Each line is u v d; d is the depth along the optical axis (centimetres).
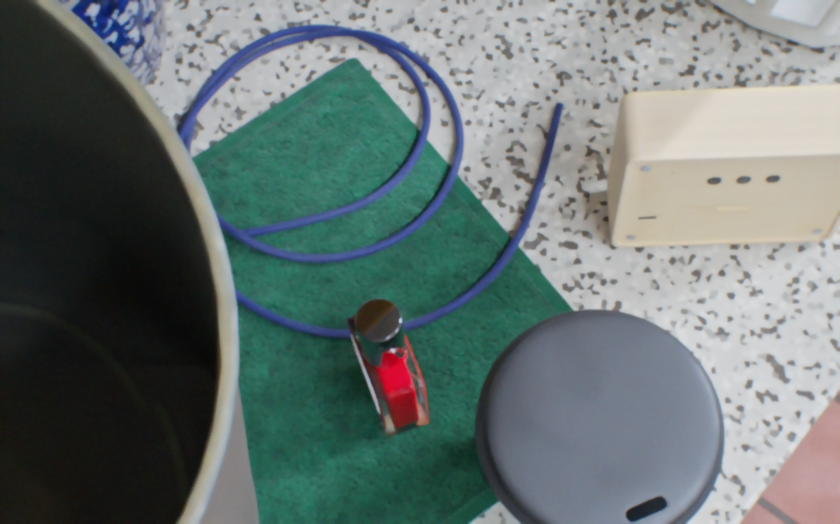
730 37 65.7
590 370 48.1
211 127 65.2
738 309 60.0
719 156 53.5
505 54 66.0
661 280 60.8
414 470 57.4
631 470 47.1
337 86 65.3
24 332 48.8
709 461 47.3
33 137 40.9
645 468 47.1
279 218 62.6
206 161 64.0
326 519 56.8
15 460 48.8
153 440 47.4
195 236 30.9
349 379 59.2
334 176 63.3
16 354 48.8
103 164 38.6
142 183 36.1
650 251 61.4
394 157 63.6
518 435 47.4
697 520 56.4
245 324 60.5
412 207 62.4
